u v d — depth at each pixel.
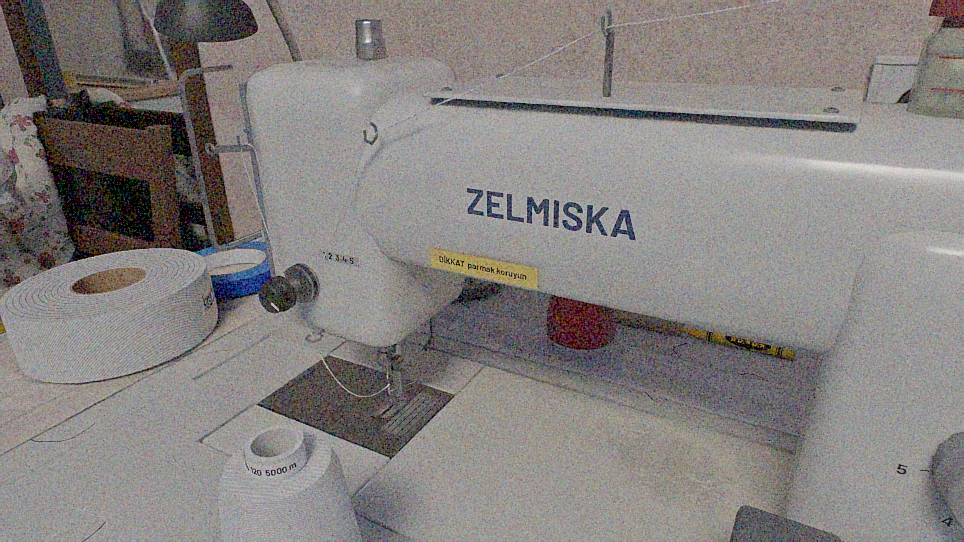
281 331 0.586
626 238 0.271
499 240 0.305
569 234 0.284
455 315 0.605
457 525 0.367
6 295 0.537
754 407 0.462
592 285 0.292
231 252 0.728
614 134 0.267
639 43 0.608
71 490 0.401
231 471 0.266
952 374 0.219
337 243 0.360
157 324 0.519
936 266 0.212
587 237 0.280
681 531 0.359
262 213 0.396
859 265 0.230
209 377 0.523
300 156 0.350
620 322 0.580
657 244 0.265
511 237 0.301
